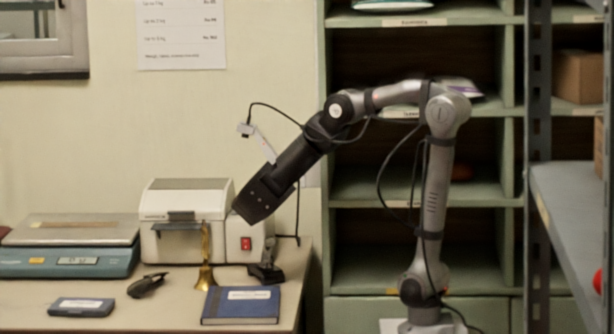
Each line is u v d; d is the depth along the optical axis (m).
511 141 2.953
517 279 3.060
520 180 3.137
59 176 3.466
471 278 3.079
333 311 3.040
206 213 3.138
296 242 3.341
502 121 3.035
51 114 3.442
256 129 2.945
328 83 3.088
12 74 3.417
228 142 3.401
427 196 2.764
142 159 3.434
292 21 3.332
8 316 2.863
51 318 2.841
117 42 3.391
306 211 3.408
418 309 2.802
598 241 1.775
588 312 1.533
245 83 3.371
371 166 3.332
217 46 3.359
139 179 3.444
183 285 3.032
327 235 3.031
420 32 3.283
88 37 3.428
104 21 3.386
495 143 3.267
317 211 3.405
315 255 3.424
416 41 3.288
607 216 1.354
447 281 2.838
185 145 3.415
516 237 3.340
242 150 3.400
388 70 3.307
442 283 2.818
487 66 3.278
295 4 3.324
